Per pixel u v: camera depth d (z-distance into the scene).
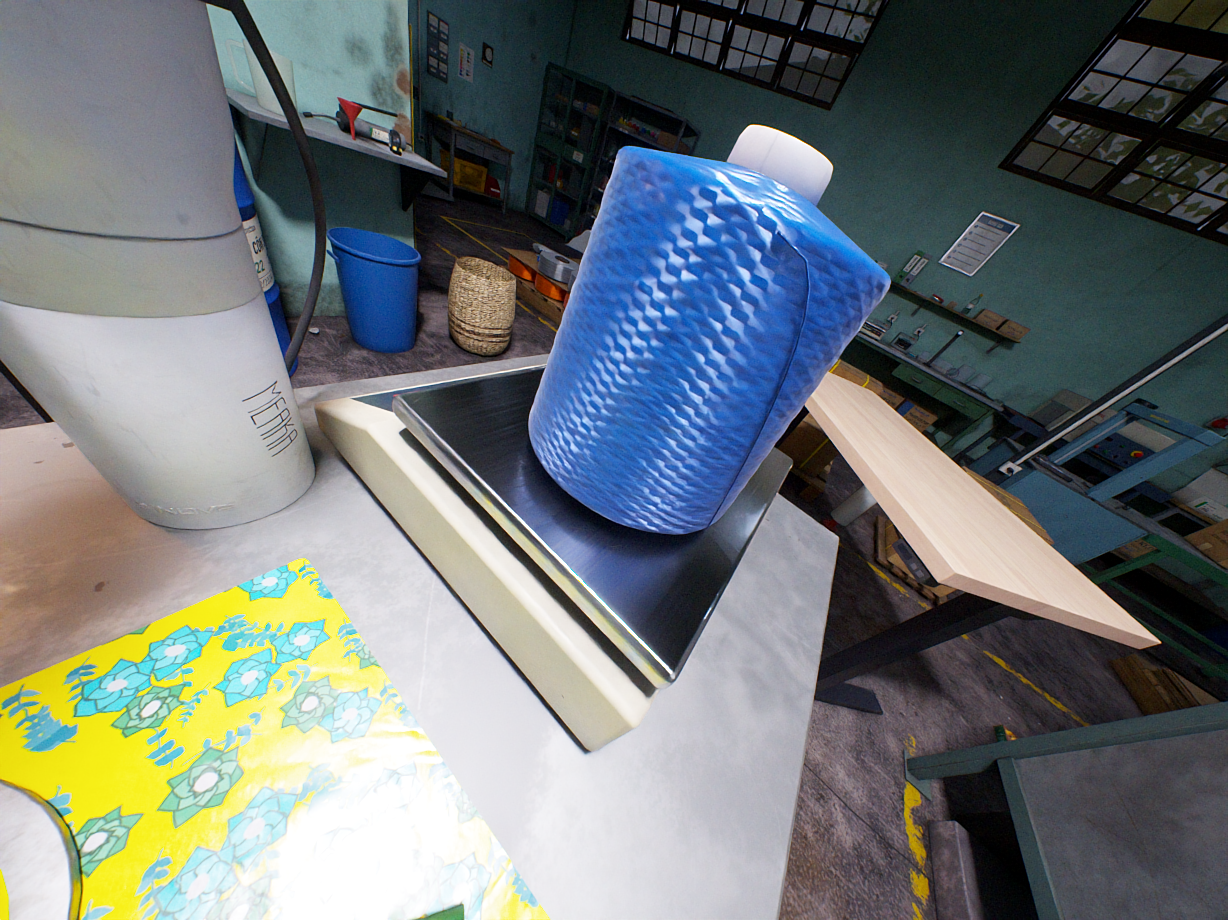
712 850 0.192
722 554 0.202
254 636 0.186
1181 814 0.644
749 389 0.128
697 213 0.103
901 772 1.103
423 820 0.161
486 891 0.153
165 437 0.170
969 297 3.669
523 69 4.860
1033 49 2.943
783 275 0.105
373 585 0.226
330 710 0.177
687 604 0.167
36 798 0.128
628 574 0.167
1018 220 3.306
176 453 0.177
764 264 0.104
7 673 0.149
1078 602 0.719
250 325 0.174
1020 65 3.006
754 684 0.274
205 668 0.171
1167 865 0.620
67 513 0.196
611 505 0.167
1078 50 2.828
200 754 0.152
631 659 0.148
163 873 0.129
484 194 5.001
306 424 0.298
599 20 4.749
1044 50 2.915
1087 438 2.385
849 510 1.915
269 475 0.219
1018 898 0.878
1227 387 2.981
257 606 0.196
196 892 0.129
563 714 0.192
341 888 0.141
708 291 0.110
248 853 0.139
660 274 0.114
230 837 0.140
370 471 0.241
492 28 4.347
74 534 0.191
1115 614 0.745
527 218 5.890
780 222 0.098
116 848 0.129
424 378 0.404
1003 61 3.047
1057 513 2.159
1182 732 0.707
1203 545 2.092
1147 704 1.846
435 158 4.742
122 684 0.158
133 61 0.110
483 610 0.208
